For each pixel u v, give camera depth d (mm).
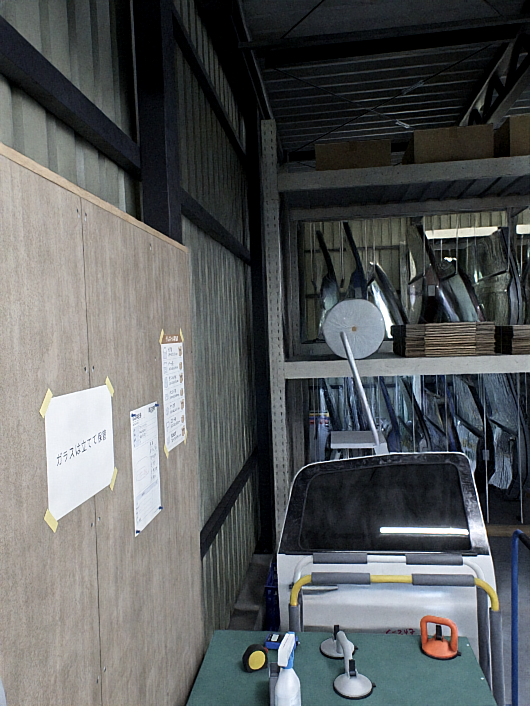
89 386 1185
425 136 3975
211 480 3012
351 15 4015
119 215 1387
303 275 6510
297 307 5267
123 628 1333
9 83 1255
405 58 4742
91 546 1173
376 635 2098
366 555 2397
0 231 888
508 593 4103
